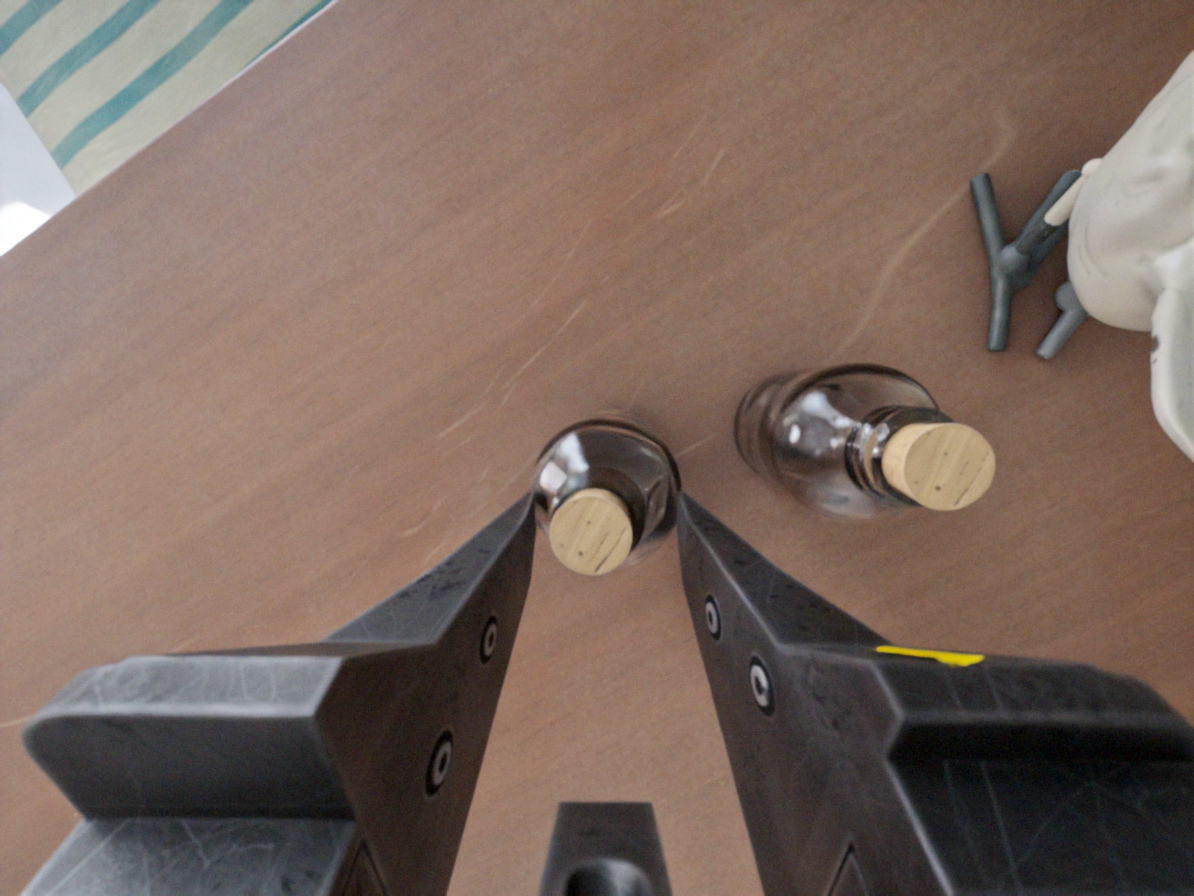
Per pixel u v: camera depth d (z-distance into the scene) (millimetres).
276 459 205
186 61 915
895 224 177
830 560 192
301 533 207
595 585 200
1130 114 168
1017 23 168
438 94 185
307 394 201
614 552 94
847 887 55
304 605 210
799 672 65
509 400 195
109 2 914
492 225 188
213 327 201
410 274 192
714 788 205
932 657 54
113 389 207
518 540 106
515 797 212
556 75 181
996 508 185
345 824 53
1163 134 116
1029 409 180
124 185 197
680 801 207
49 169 961
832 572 192
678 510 124
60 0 921
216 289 199
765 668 74
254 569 210
